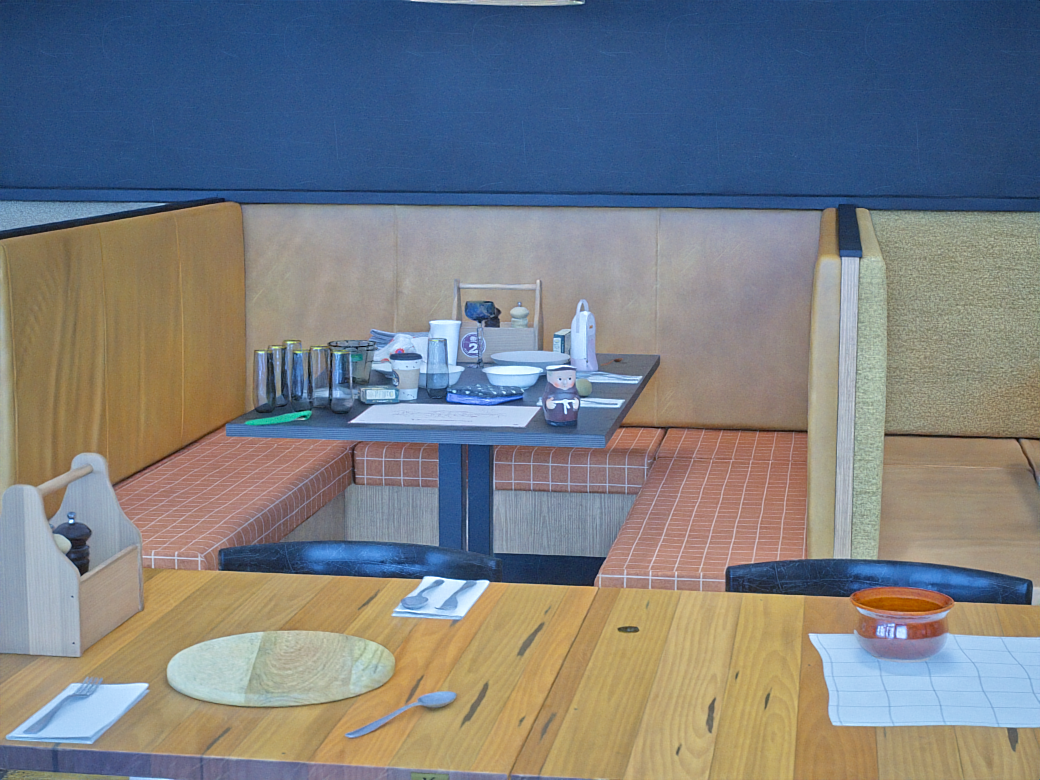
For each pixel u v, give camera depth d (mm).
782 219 6025
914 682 2505
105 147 6452
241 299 6274
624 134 6170
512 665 2578
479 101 6229
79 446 4950
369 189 6329
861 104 6038
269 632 2676
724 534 4712
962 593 3095
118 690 2451
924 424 6050
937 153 6023
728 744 2264
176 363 5667
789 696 2447
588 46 6147
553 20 6153
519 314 5544
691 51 6098
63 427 4839
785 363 6084
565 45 6158
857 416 4206
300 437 4458
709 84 6104
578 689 2474
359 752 2234
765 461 5644
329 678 2464
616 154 6183
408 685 2489
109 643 2678
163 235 5550
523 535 5847
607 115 6169
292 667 2512
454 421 4515
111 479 5198
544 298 6173
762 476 5428
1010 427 6008
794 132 6083
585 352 5337
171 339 5610
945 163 6023
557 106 6191
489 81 6214
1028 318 5942
